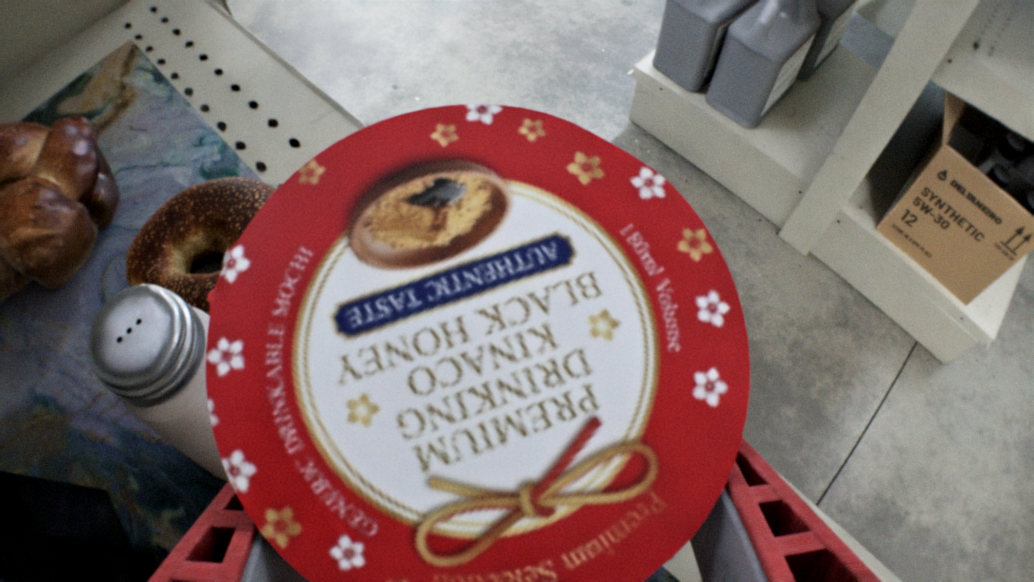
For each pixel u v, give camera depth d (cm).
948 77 77.8
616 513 7.2
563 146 8.6
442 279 7.9
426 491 7.1
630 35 158.6
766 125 122.5
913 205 100.1
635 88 134.4
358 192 8.1
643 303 8.0
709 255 8.3
